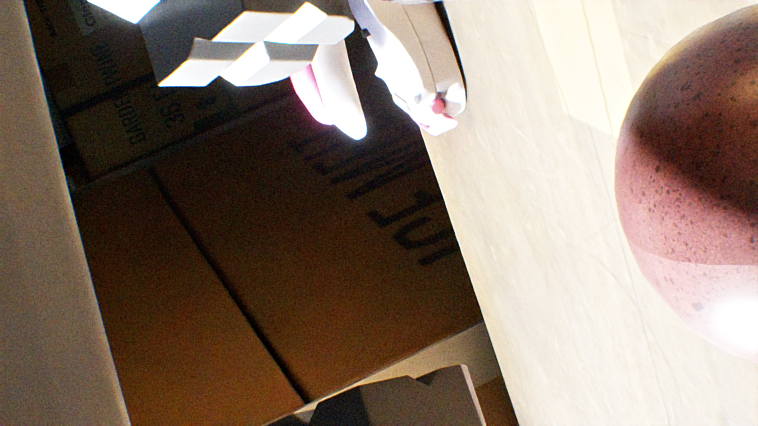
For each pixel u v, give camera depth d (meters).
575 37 0.345
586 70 0.348
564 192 0.407
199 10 0.139
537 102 0.394
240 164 0.898
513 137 0.429
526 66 0.389
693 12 0.280
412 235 0.711
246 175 0.874
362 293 0.672
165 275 0.767
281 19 0.139
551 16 0.354
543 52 0.372
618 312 0.408
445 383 0.133
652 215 0.195
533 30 0.372
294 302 0.689
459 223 0.538
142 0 0.144
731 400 0.353
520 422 0.588
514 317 0.522
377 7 0.428
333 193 0.796
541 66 0.378
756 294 0.183
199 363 0.660
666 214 0.192
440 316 0.623
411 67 0.440
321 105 0.441
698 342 0.358
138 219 0.862
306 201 0.800
